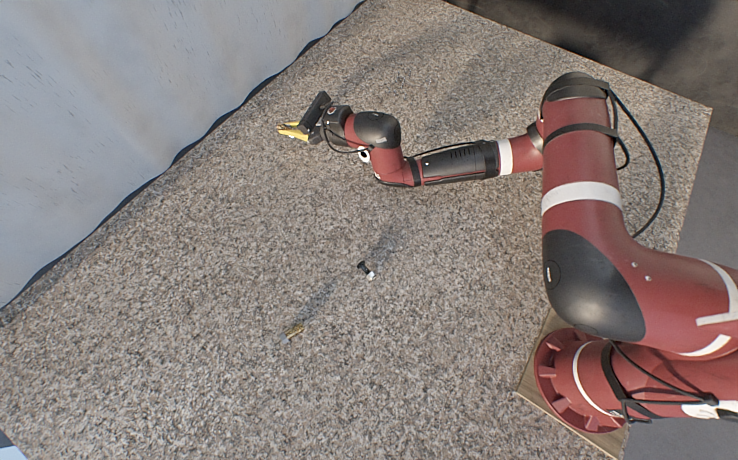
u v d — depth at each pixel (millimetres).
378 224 850
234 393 669
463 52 1164
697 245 1633
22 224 682
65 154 692
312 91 1058
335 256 808
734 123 1923
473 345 723
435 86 1083
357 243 825
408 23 1230
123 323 724
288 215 855
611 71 1139
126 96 734
